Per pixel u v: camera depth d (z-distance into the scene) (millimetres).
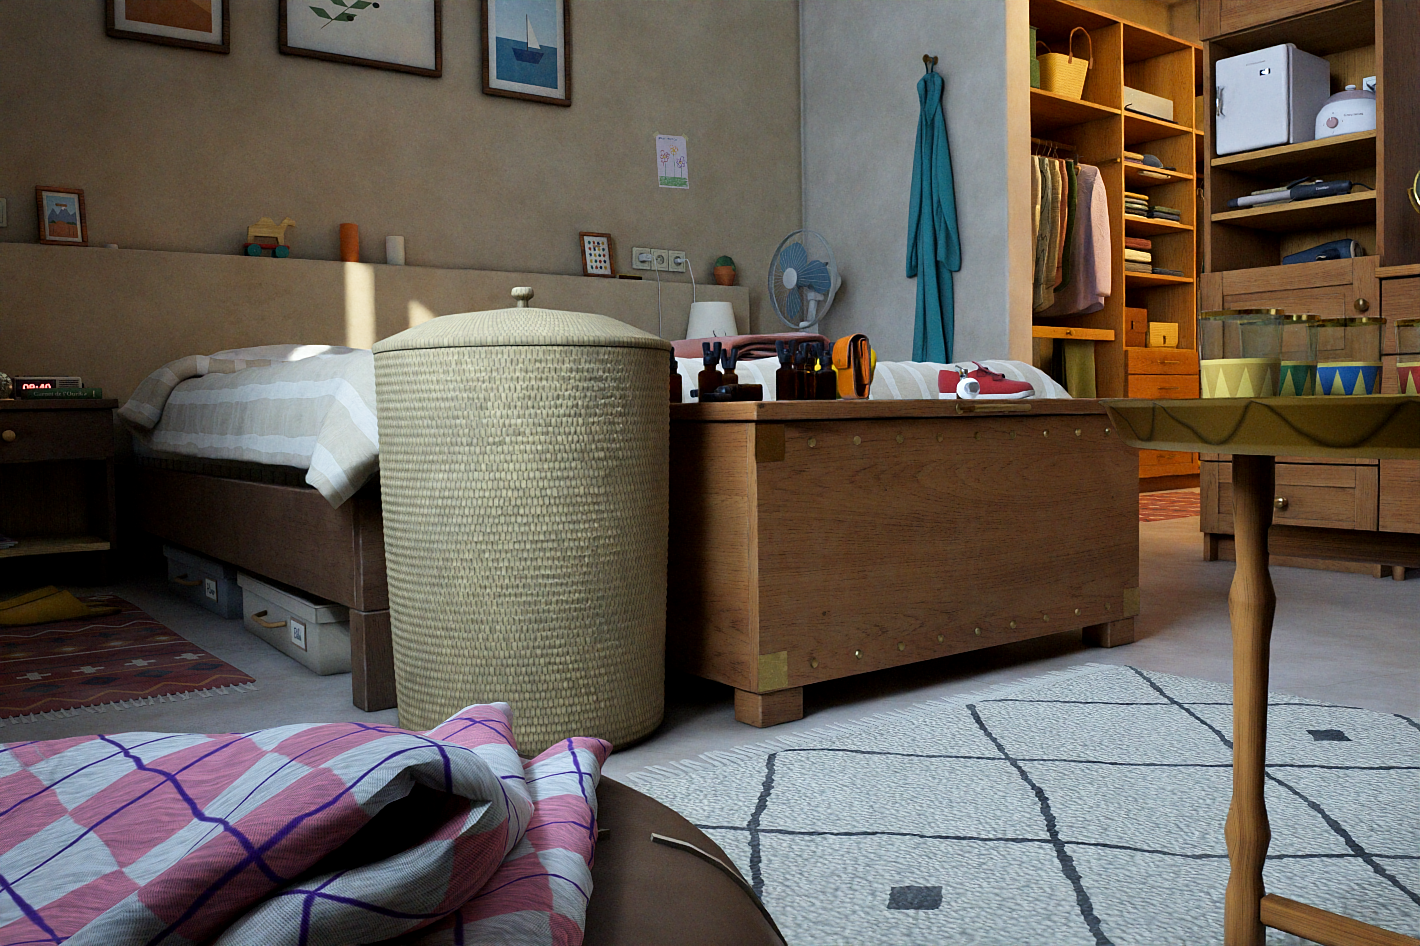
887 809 1231
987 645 1863
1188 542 3654
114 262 3352
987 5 4224
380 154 3944
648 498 1504
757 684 1583
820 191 4995
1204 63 3138
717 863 372
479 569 1409
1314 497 2940
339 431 1656
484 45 4126
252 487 2143
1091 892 1005
